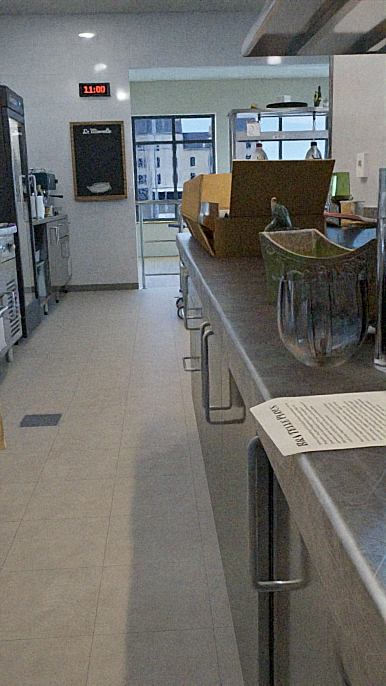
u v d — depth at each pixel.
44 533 2.059
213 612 1.643
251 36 1.612
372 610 0.257
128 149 7.133
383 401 0.481
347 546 0.293
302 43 1.704
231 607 1.382
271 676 0.994
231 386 1.198
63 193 7.199
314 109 5.304
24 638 1.568
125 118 7.060
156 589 1.747
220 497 1.552
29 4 6.441
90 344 4.715
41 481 2.441
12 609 1.680
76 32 6.844
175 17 6.864
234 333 0.737
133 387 3.613
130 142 7.118
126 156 7.149
